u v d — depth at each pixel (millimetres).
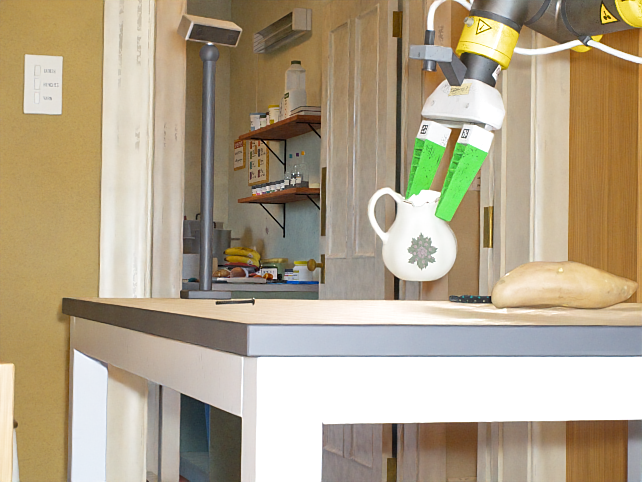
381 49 5481
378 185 5482
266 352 1005
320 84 6789
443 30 5232
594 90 3157
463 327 1044
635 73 2988
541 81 3261
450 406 1051
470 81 1697
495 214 3443
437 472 5194
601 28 1696
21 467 2943
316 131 6522
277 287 6305
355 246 5744
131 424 2995
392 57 5424
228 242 7541
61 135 2978
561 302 1674
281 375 1018
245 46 8182
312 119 6395
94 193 2994
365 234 5632
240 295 6259
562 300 1673
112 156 2987
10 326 2942
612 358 1086
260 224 7785
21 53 2959
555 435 3255
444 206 1684
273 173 7553
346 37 5915
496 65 1712
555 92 3273
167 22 4958
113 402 2979
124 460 2990
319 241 6189
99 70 3002
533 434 3243
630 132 3003
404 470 5303
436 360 1049
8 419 1451
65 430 2969
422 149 1744
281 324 1009
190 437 6944
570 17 1718
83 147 2990
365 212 5637
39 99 2956
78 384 1995
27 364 2950
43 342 2960
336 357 1029
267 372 1015
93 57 2999
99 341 1759
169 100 4959
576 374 1078
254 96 7964
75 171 2985
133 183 3007
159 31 4947
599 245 3120
